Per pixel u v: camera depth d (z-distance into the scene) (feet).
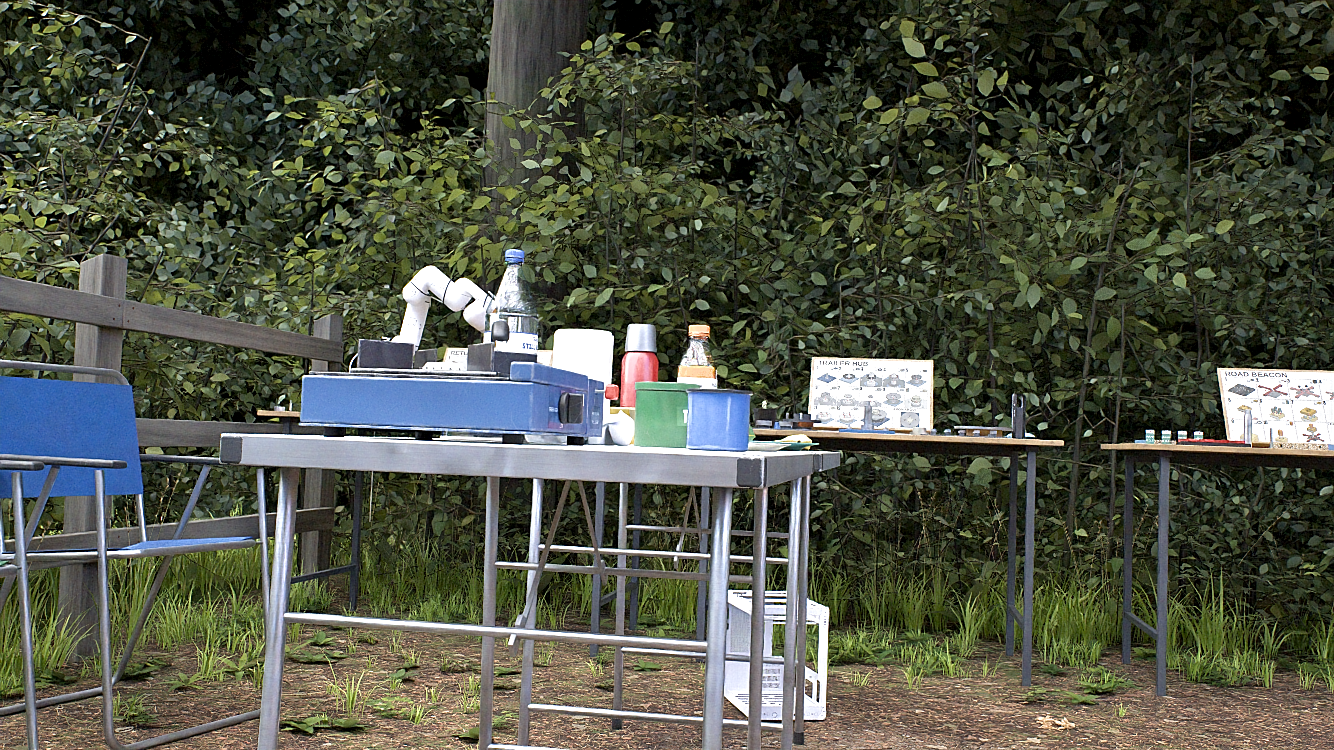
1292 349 16.861
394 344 4.866
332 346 16.935
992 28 29.100
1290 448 12.673
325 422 4.672
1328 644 14.948
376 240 20.227
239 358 17.226
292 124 32.808
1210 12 23.462
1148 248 16.631
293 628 13.518
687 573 6.607
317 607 15.848
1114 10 25.929
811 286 20.866
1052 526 17.665
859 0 29.284
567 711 7.785
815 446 15.106
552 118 20.922
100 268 12.201
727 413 5.310
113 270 12.375
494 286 20.517
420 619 15.311
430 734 9.665
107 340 12.312
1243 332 16.235
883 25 16.040
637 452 4.243
